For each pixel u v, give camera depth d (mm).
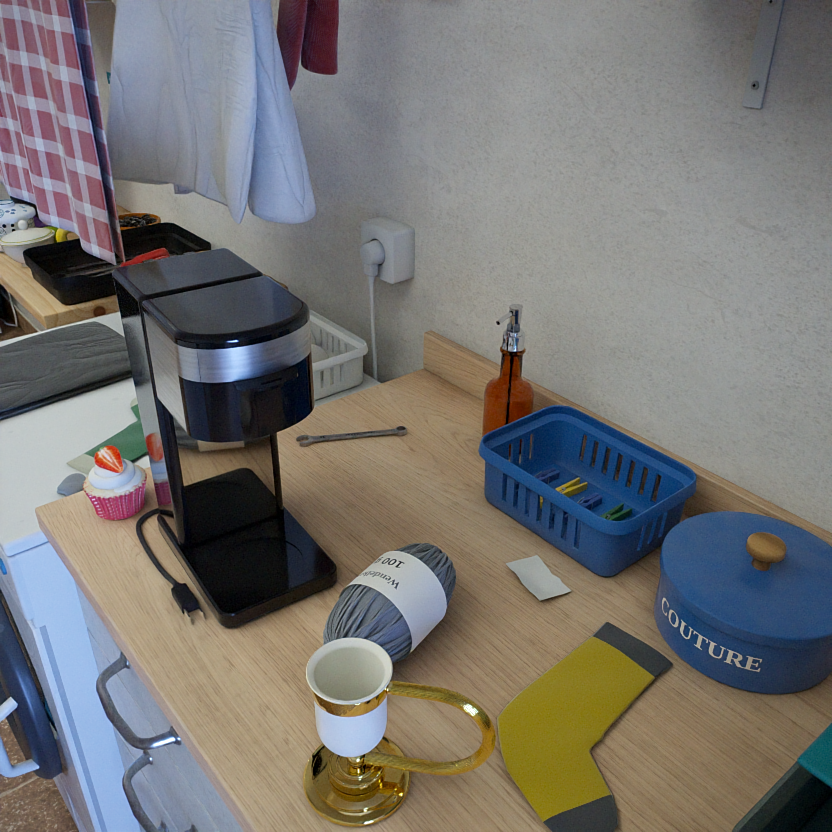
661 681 733
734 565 753
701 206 841
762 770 654
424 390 1202
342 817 609
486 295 1143
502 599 822
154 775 1006
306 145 1378
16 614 1132
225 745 669
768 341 830
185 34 1076
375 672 611
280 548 857
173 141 1196
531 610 809
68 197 1042
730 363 873
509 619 798
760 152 775
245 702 707
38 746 1214
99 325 1470
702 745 674
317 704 577
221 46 1010
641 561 876
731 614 702
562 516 861
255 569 828
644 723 693
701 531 799
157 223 1822
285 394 697
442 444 1074
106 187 948
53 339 1413
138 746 809
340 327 1346
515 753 659
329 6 1056
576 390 1064
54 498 1044
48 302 1577
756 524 810
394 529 918
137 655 752
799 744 676
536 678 734
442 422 1123
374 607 704
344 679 624
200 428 687
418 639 724
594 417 1020
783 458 859
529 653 760
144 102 1198
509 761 653
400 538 904
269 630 781
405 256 1230
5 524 996
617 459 959
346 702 558
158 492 870
